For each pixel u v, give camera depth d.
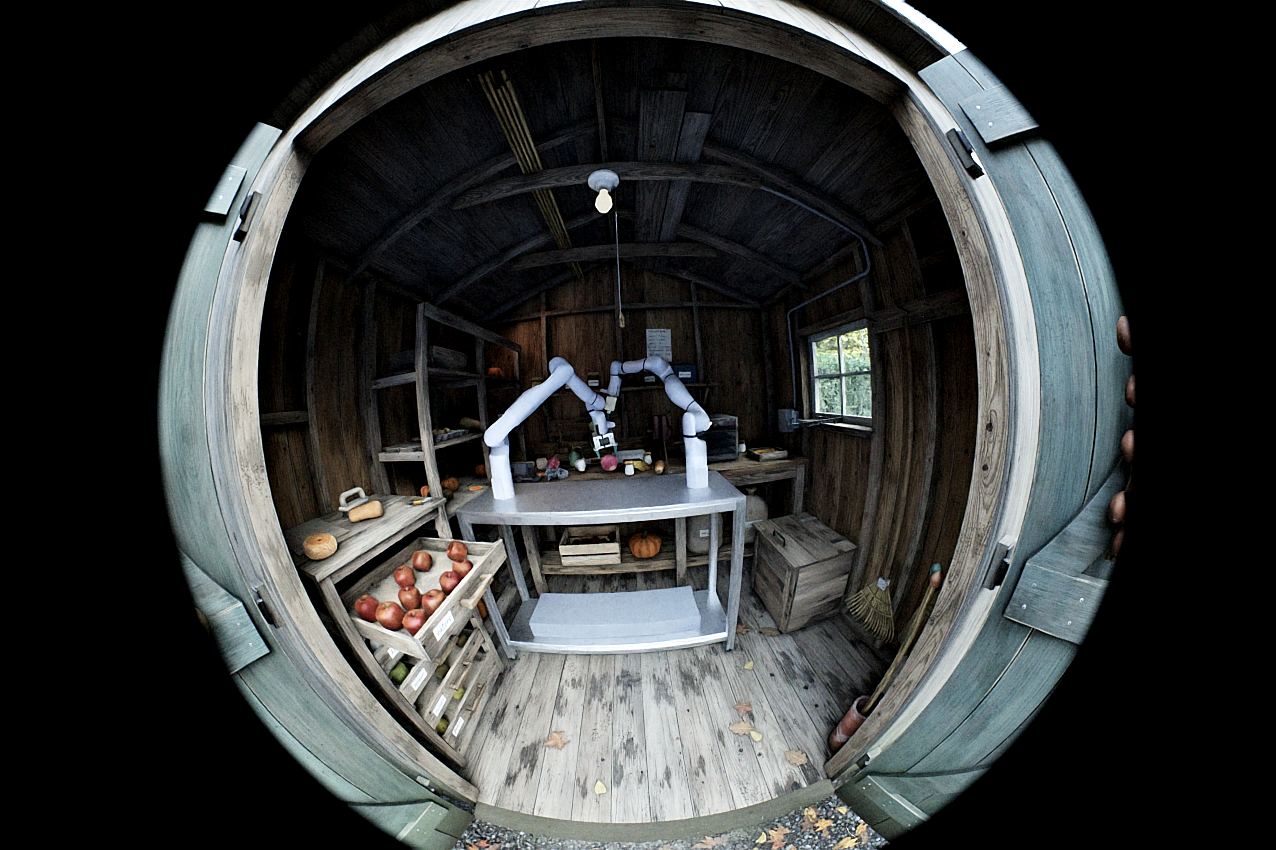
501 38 0.130
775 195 0.935
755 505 1.789
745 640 1.154
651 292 2.057
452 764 0.369
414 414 1.280
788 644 1.056
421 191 0.649
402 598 0.480
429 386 1.429
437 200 0.698
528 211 1.133
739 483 1.623
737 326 2.118
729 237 1.397
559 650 1.038
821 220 0.955
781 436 2.068
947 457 0.674
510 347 1.769
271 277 0.321
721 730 0.655
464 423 1.513
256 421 0.179
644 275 2.041
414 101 0.294
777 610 1.203
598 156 0.954
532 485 1.324
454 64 0.146
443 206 0.793
